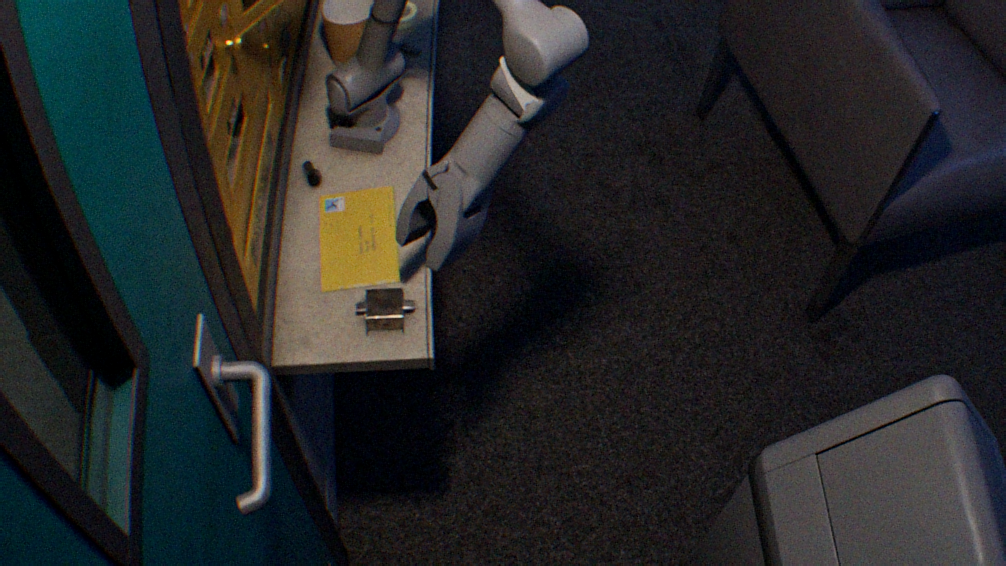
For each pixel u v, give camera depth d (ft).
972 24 6.904
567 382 6.266
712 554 4.762
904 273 7.609
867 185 5.891
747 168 7.719
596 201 7.114
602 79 7.809
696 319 6.819
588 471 5.981
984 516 3.378
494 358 6.195
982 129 6.402
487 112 3.132
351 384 5.770
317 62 4.205
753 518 4.094
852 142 5.886
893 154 5.574
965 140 6.316
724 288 7.029
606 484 5.971
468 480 5.700
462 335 6.210
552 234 6.845
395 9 3.290
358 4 4.172
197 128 2.148
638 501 5.975
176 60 1.821
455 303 6.318
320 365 3.445
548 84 3.082
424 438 5.749
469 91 7.343
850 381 6.917
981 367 7.338
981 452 3.628
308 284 3.588
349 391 5.740
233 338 2.614
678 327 6.741
